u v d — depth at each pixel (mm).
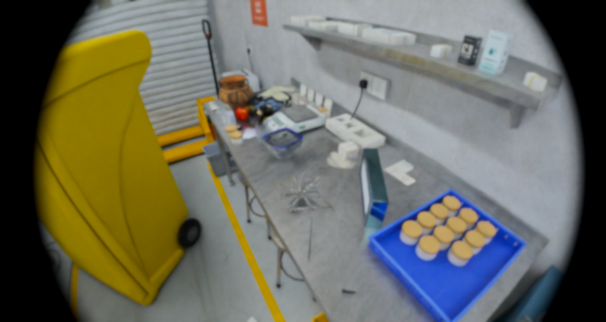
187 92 2575
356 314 570
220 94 1453
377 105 1183
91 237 891
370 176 782
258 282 1396
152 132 1168
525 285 765
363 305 587
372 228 777
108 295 1286
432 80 878
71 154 784
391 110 1114
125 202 1076
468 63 617
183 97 2583
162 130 2650
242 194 1989
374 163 837
